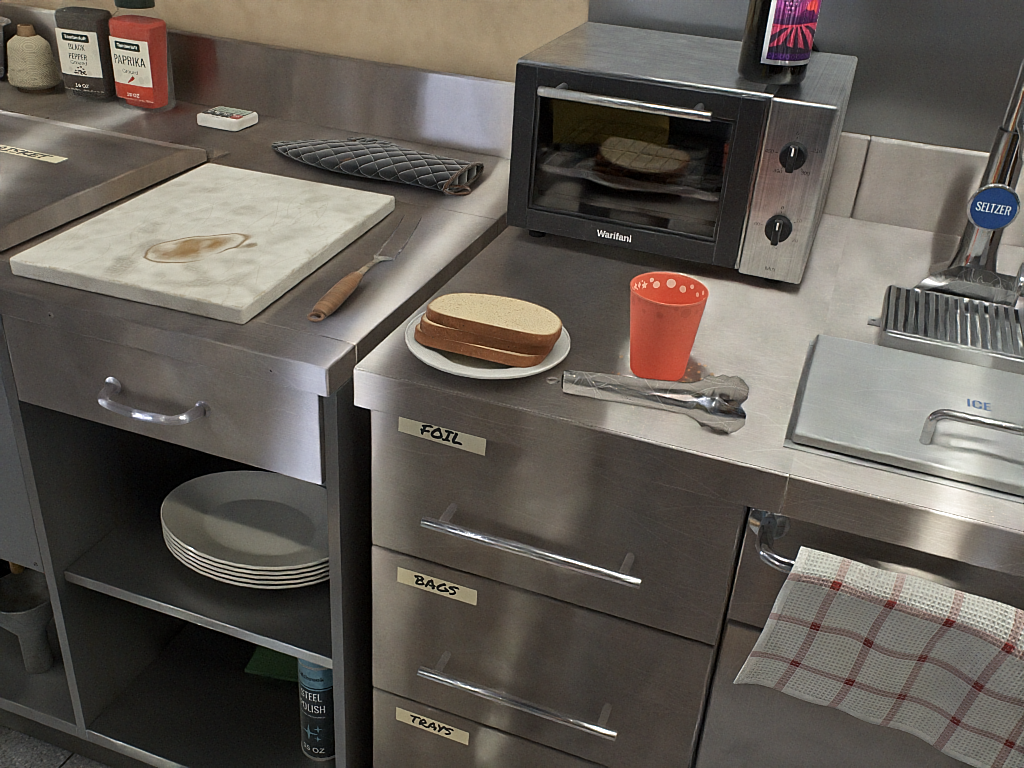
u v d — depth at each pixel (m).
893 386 1.038
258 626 1.324
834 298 1.261
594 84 1.222
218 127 1.705
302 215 1.333
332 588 1.198
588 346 1.108
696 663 1.088
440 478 1.097
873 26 1.412
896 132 1.462
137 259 1.179
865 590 0.887
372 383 1.032
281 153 1.621
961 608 0.867
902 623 0.887
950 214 1.470
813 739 1.079
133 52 1.712
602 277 1.273
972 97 1.409
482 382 1.025
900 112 1.449
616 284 1.257
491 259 1.301
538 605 1.131
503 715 1.232
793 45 1.182
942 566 0.934
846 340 1.124
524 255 1.320
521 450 1.042
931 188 1.463
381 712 1.310
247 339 1.073
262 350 1.054
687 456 0.941
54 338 1.168
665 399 0.974
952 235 1.482
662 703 1.132
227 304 1.094
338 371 1.054
